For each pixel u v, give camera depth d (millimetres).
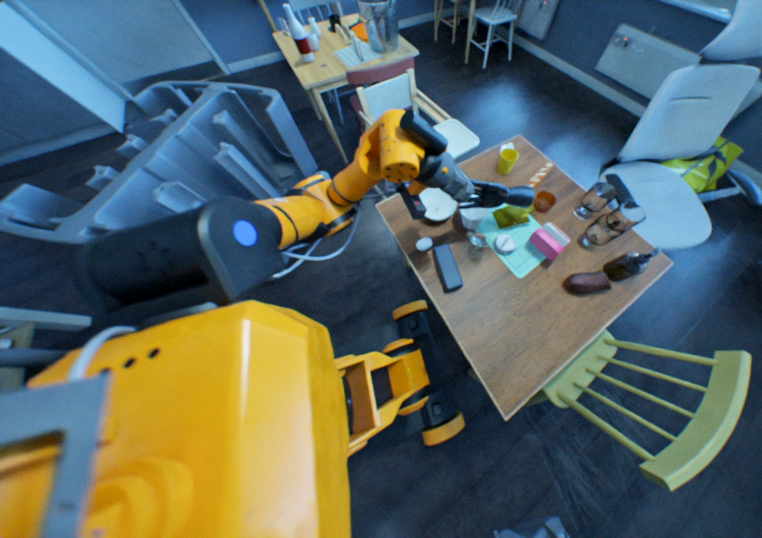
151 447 165
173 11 2248
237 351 200
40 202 956
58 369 184
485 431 1154
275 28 2483
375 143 463
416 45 3187
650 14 2026
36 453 97
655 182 1284
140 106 1231
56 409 99
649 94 2205
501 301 767
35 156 2089
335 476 236
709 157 1721
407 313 1250
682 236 1140
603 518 1010
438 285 792
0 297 1467
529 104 2520
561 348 698
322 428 231
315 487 190
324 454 221
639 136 1065
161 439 167
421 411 1052
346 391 517
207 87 1262
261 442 181
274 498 170
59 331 1371
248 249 279
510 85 2704
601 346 950
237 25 2549
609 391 1238
